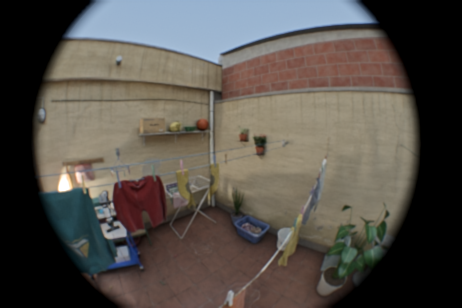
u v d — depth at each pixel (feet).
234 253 5.649
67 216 1.000
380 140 3.092
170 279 3.747
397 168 2.512
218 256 5.442
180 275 4.064
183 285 3.563
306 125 5.444
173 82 7.203
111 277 2.811
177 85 7.810
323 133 4.910
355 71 3.767
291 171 6.118
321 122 4.930
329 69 4.648
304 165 5.633
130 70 5.352
